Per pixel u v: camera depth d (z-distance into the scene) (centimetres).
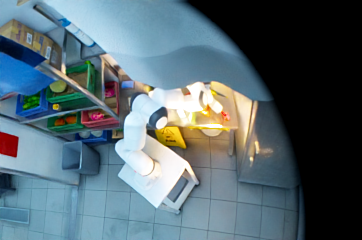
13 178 377.6
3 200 394.0
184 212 207.2
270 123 50.4
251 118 60.4
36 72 33.9
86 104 159.6
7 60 29.9
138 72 25.7
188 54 17.7
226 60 14.5
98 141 256.6
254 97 16.5
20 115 199.6
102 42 21.5
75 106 166.3
